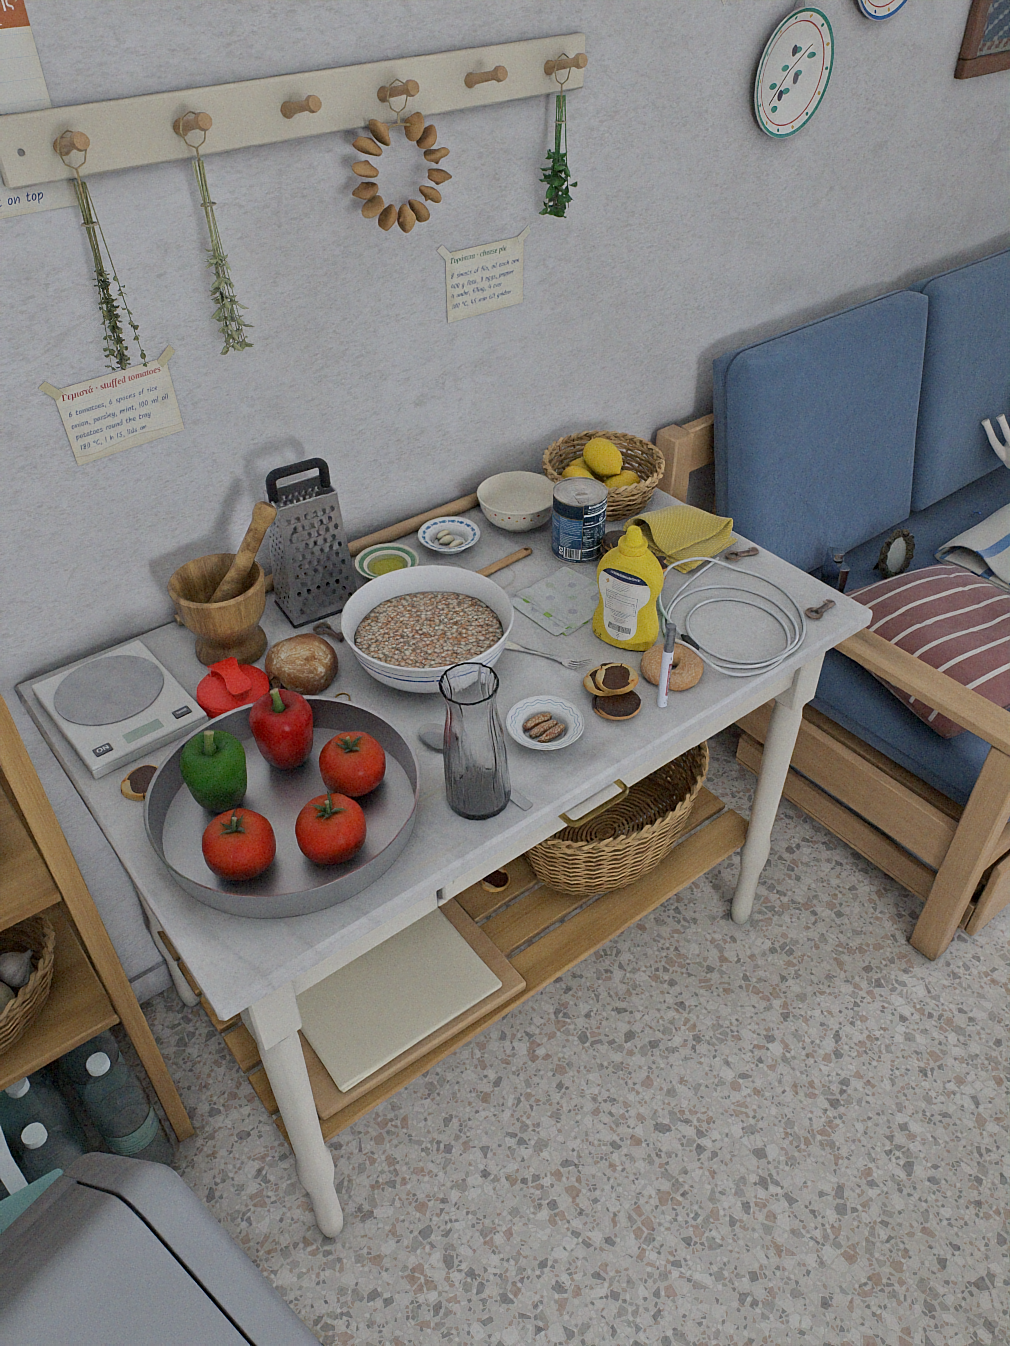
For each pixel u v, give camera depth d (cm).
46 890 128.9
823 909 211.0
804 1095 180.7
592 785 129.9
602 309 178.5
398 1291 157.0
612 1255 160.9
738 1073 183.8
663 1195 167.8
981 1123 176.8
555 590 160.1
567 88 149.2
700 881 216.6
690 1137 175.1
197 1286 86.9
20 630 140.8
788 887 215.3
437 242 150.7
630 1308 155.2
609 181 164.9
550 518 177.0
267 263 135.9
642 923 208.5
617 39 152.1
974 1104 179.4
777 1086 182.0
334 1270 159.3
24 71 108.1
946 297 220.0
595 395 188.6
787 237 199.7
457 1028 161.5
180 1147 173.9
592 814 135.6
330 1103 151.9
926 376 228.8
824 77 180.8
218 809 123.2
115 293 125.7
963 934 206.3
